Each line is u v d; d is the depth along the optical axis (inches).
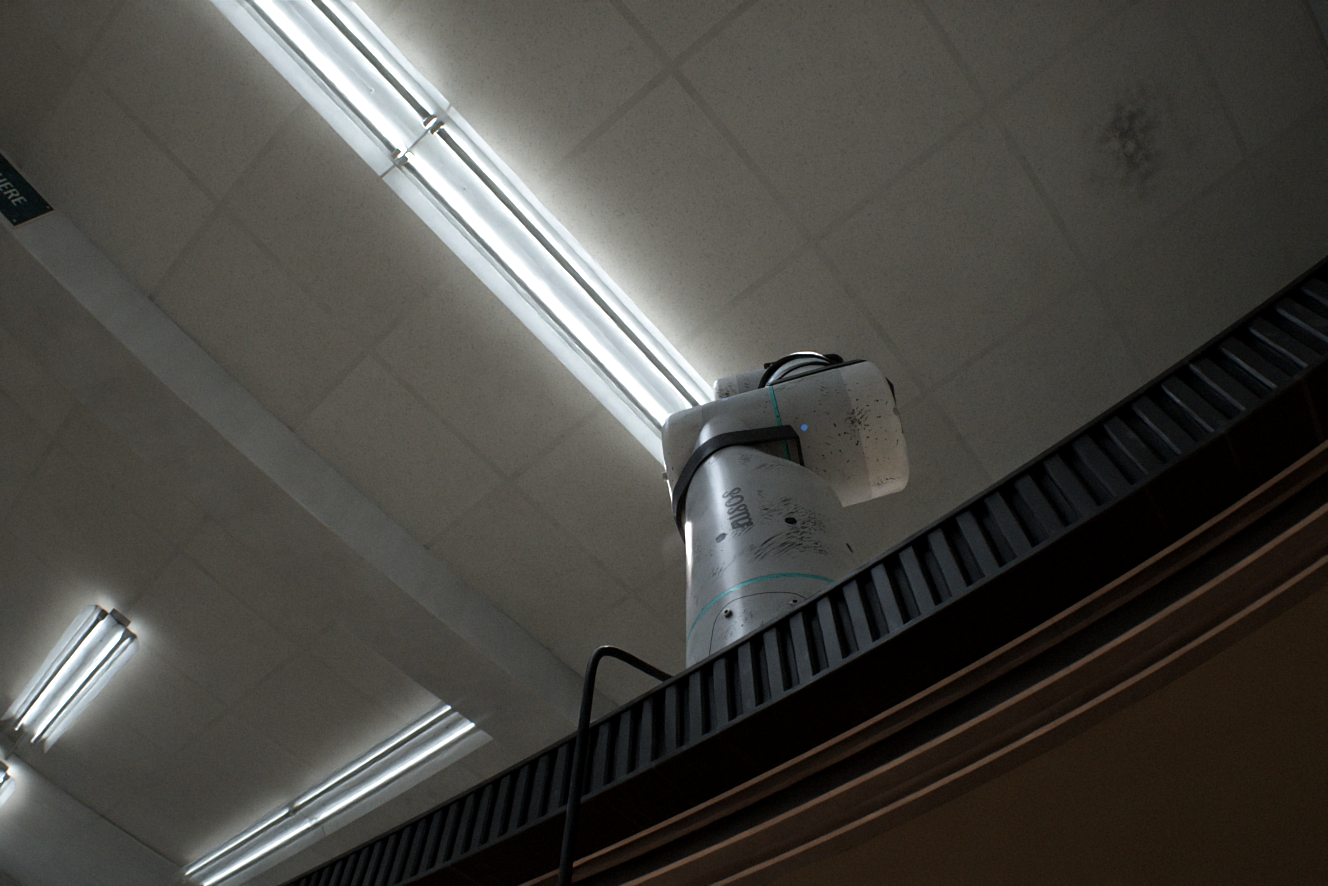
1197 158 79.49
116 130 78.24
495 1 73.44
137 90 76.23
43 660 119.53
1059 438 97.07
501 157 81.10
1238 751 13.17
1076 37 73.99
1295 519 8.92
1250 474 9.07
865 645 10.62
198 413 85.35
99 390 83.79
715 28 74.80
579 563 106.68
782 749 11.38
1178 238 84.10
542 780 13.25
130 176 80.89
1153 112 77.34
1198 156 79.38
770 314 89.56
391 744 121.42
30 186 79.39
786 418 25.82
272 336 90.79
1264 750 13.22
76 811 142.47
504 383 93.85
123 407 84.88
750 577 18.71
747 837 11.60
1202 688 12.25
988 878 14.88
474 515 103.03
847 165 81.36
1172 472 9.05
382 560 97.18
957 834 14.04
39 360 81.82
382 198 83.05
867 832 11.58
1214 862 15.16
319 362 92.48
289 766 129.78
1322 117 76.07
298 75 73.19
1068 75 75.98
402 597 97.86
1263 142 78.08
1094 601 10.51
